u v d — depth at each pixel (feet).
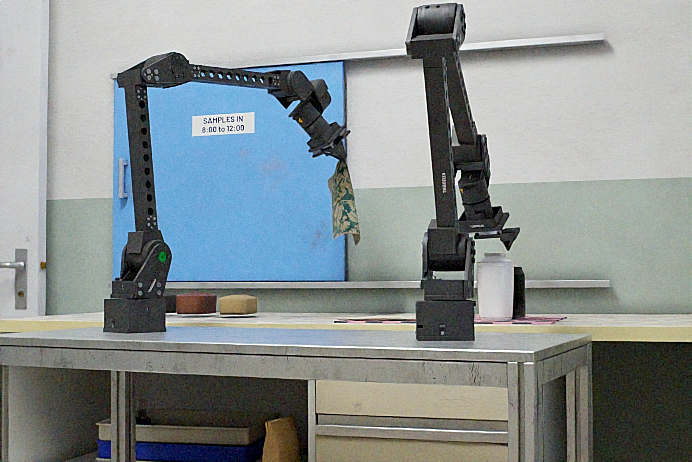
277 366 5.090
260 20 9.357
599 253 8.274
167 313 9.018
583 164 8.349
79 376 8.922
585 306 8.291
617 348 8.192
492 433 6.591
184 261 9.369
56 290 9.935
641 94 8.224
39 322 7.642
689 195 8.067
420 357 4.754
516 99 8.555
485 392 6.632
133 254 6.386
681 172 8.095
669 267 8.091
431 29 5.297
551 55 8.476
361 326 6.816
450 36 5.115
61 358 5.697
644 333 6.224
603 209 8.280
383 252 8.870
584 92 8.374
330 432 6.950
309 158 9.016
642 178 8.191
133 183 6.416
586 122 8.357
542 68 8.495
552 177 8.427
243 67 9.243
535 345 4.895
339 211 7.844
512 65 8.579
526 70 8.538
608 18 8.337
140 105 6.464
